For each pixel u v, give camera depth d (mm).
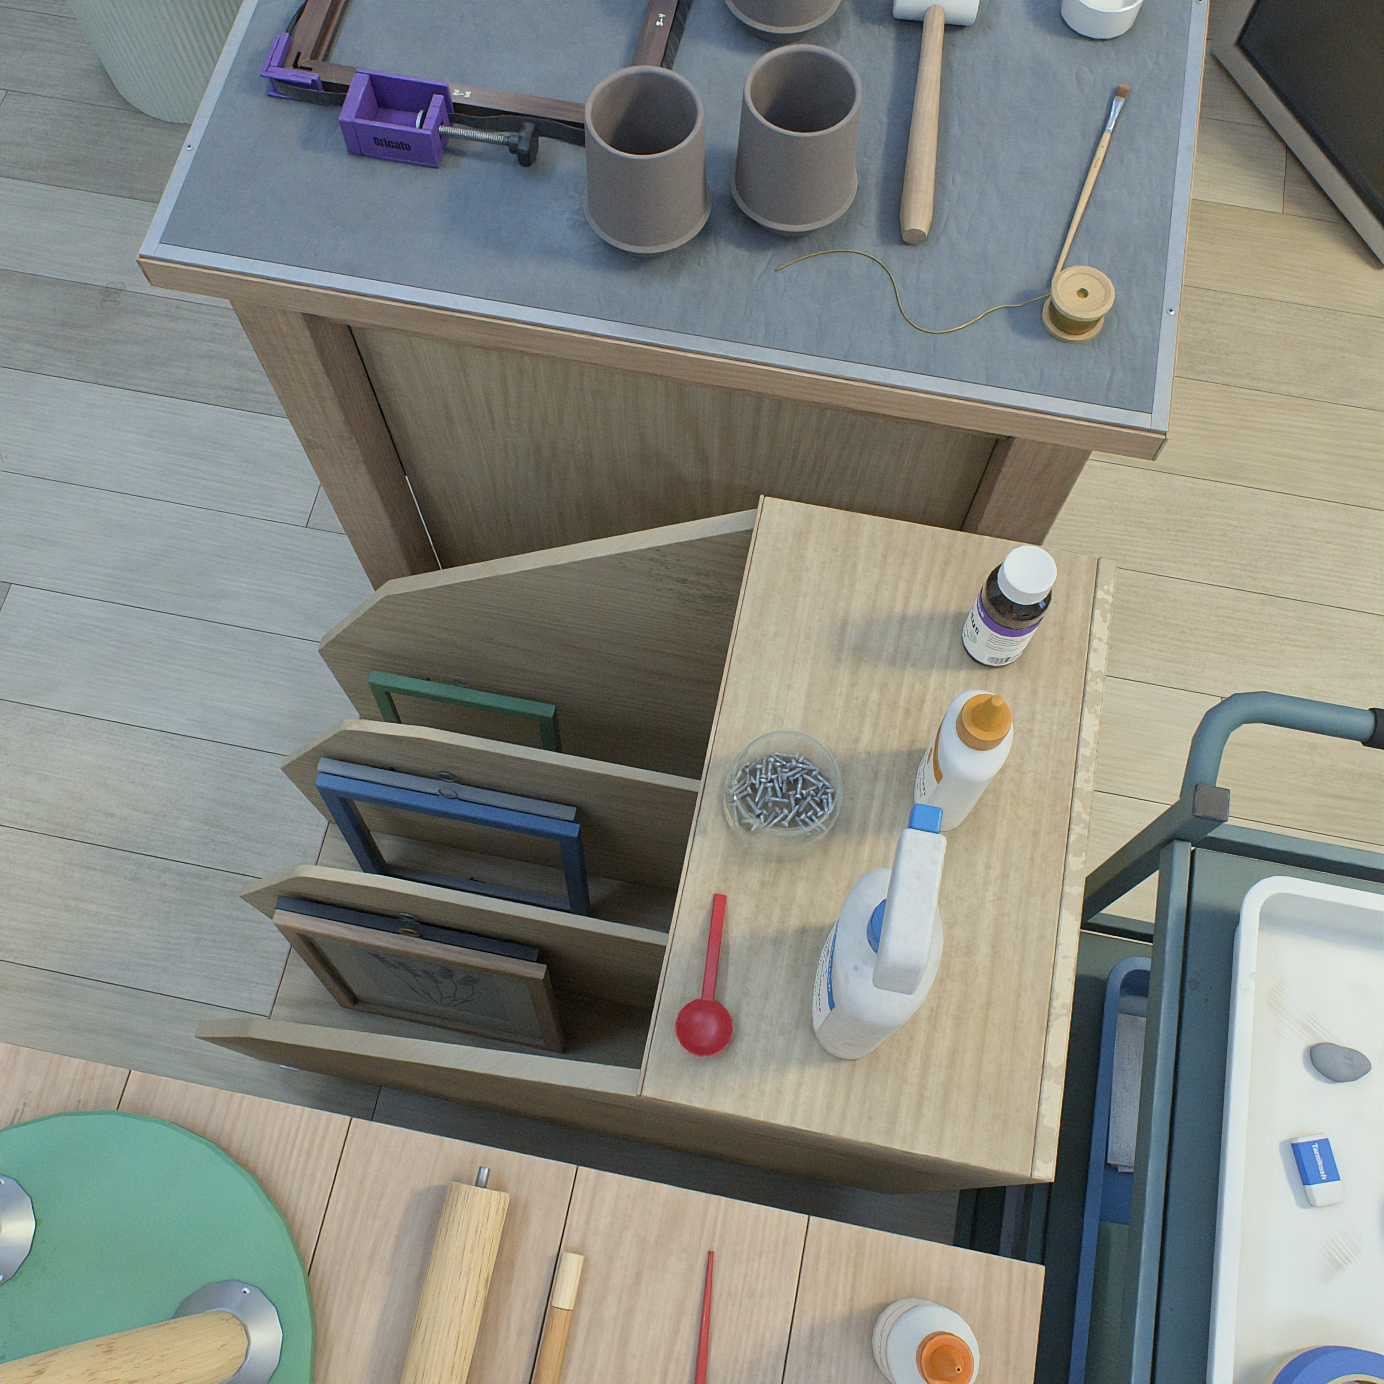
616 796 1324
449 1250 825
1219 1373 785
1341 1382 790
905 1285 852
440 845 1690
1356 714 910
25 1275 833
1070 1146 1166
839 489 1292
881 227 1011
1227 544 1925
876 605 1014
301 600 1891
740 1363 837
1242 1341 838
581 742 1658
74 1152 857
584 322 982
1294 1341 838
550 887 1672
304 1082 1667
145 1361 659
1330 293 2073
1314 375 2022
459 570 1282
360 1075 1445
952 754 842
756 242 1006
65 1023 1691
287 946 1725
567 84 1057
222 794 1794
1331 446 1980
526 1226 864
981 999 913
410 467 1426
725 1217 866
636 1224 864
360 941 1320
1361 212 2069
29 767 1806
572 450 1325
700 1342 836
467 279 994
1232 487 1956
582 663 1408
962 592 1018
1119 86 1053
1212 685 1850
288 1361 816
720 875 942
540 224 1011
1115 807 1790
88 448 1974
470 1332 816
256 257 1000
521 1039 1588
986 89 1057
